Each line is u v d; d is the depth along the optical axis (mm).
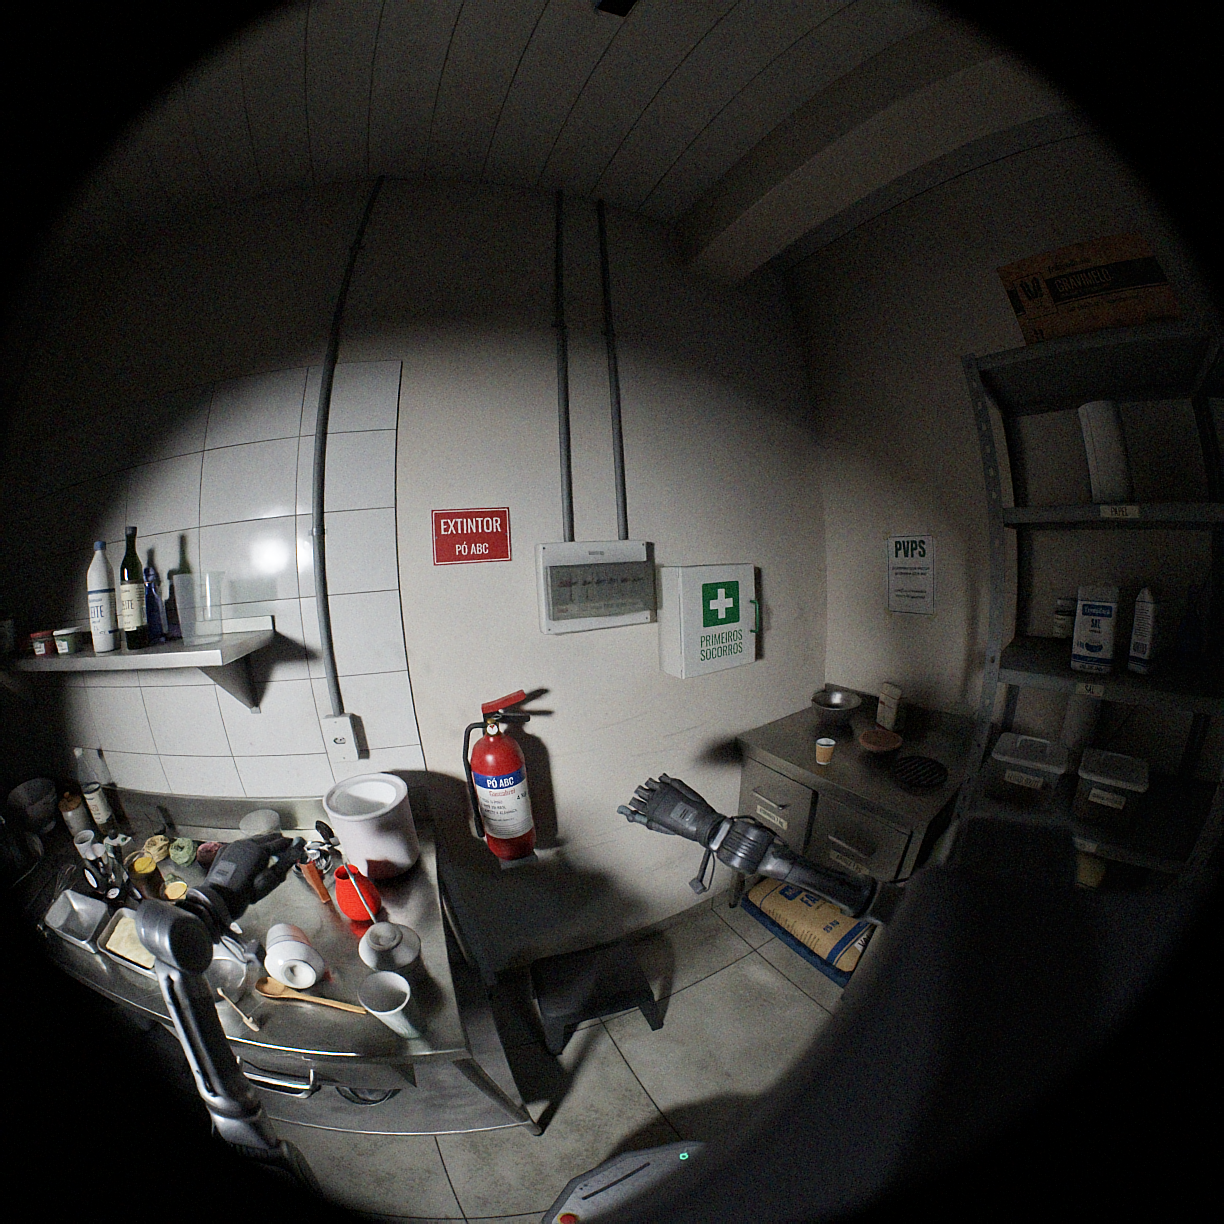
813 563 1480
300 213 618
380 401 828
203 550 648
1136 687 273
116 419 449
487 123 597
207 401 610
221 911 191
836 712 1233
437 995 373
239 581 700
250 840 310
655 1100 494
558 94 521
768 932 1178
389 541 865
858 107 355
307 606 783
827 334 1309
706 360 1233
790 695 1458
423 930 515
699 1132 349
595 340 1064
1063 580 651
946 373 903
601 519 1098
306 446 758
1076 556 605
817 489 1483
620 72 447
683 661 1072
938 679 1068
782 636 1417
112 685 487
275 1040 164
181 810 562
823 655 1536
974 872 92
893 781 854
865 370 1196
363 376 802
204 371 593
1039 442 665
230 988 208
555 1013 714
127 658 377
